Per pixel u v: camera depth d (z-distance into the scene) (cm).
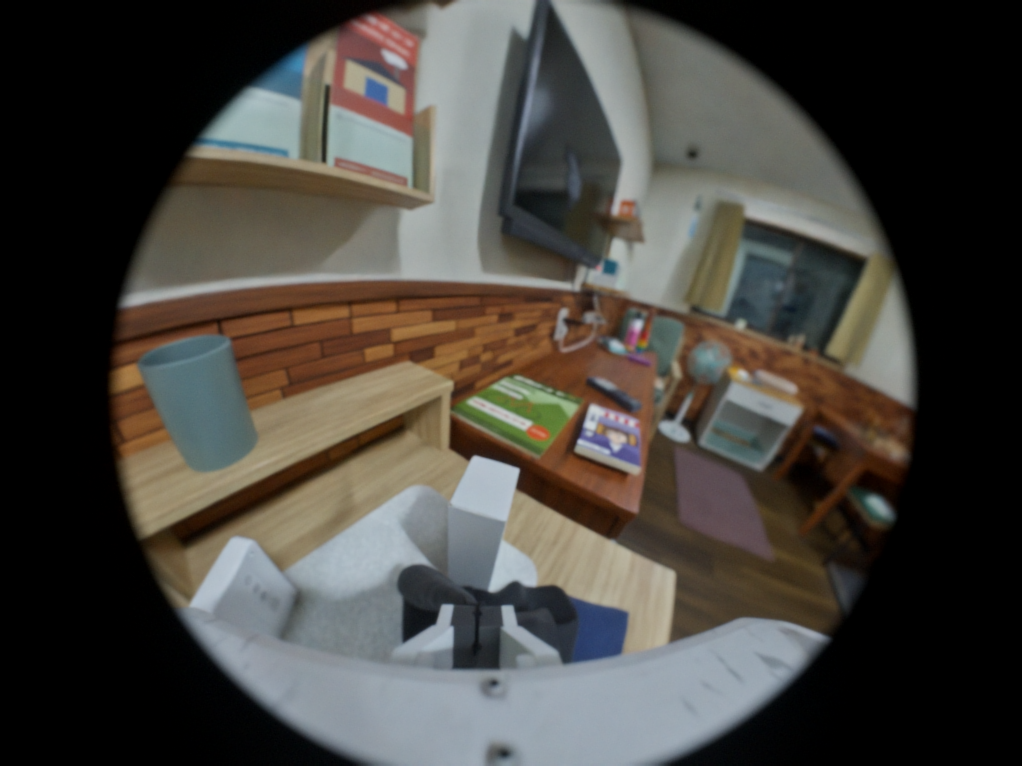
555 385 70.6
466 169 35.4
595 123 49.6
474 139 33.7
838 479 140.1
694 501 133.2
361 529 25.6
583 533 30.8
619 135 83.7
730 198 149.8
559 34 26.6
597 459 41.3
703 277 168.7
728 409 199.3
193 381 11.8
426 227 34.5
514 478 19.9
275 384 24.1
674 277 194.7
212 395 13.3
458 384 55.4
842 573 75.6
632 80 74.1
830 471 152.3
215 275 15.9
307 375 27.2
